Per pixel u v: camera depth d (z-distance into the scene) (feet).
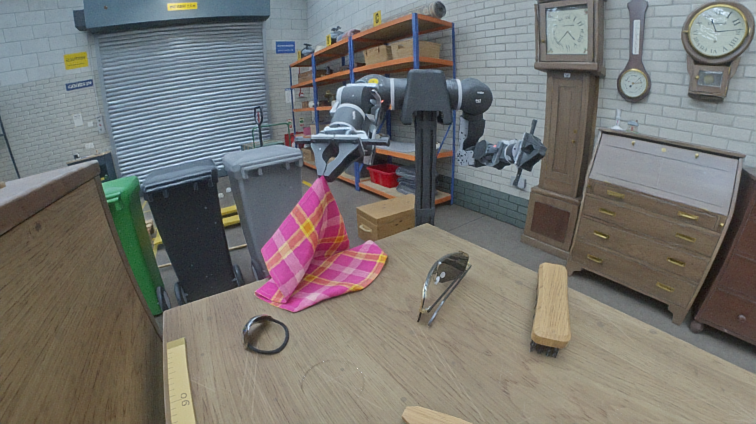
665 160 4.016
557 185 6.588
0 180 8.707
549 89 6.040
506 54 7.307
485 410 0.821
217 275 5.588
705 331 3.547
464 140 3.001
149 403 0.793
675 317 3.913
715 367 0.715
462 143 3.061
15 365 0.296
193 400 0.830
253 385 0.935
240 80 15.719
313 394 0.920
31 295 0.396
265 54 15.947
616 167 4.735
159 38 11.977
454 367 1.020
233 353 1.079
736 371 0.666
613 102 5.310
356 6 12.286
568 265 5.945
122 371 0.702
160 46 12.174
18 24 7.407
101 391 0.535
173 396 0.810
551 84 5.953
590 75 5.161
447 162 10.545
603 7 4.595
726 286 3.056
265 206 5.826
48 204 0.535
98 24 9.100
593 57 4.829
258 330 1.227
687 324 3.826
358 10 12.258
